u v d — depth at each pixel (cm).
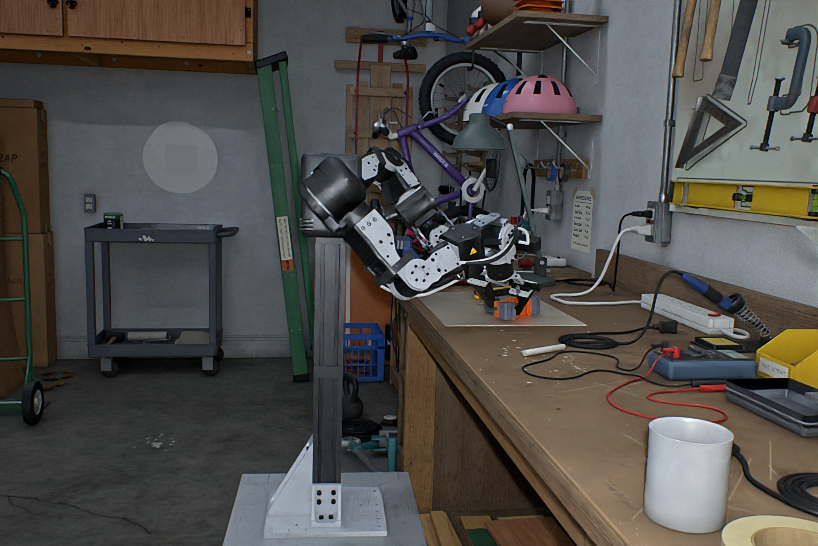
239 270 480.9
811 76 143.3
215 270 431.1
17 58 440.5
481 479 254.5
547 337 151.0
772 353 128.2
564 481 83.7
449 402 249.0
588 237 252.8
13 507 270.7
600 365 130.4
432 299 188.9
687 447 69.2
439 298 190.7
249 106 468.2
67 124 453.1
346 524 160.7
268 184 476.4
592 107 250.6
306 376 436.2
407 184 185.9
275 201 425.4
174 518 266.2
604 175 240.7
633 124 220.9
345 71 474.3
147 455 322.0
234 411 382.1
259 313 486.7
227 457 322.5
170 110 461.2
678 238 195.0
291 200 480.0
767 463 88.0
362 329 474.8
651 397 112.6
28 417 346.6
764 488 79.7
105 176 460.6
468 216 335.5
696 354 124.0
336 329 160.5
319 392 162.0
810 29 143.7
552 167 265.7
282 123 472.7
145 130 460.5
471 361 130.3
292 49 467.5
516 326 160.7
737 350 143.1
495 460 254.4
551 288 214.3
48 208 453.1
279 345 490.1
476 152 383.0
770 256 158.0
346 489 178.1
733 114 168.2
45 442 333.0
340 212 141.2
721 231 175.8
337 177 138.0
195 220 472.5
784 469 86.3
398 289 143.8
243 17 396.8
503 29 256.7
